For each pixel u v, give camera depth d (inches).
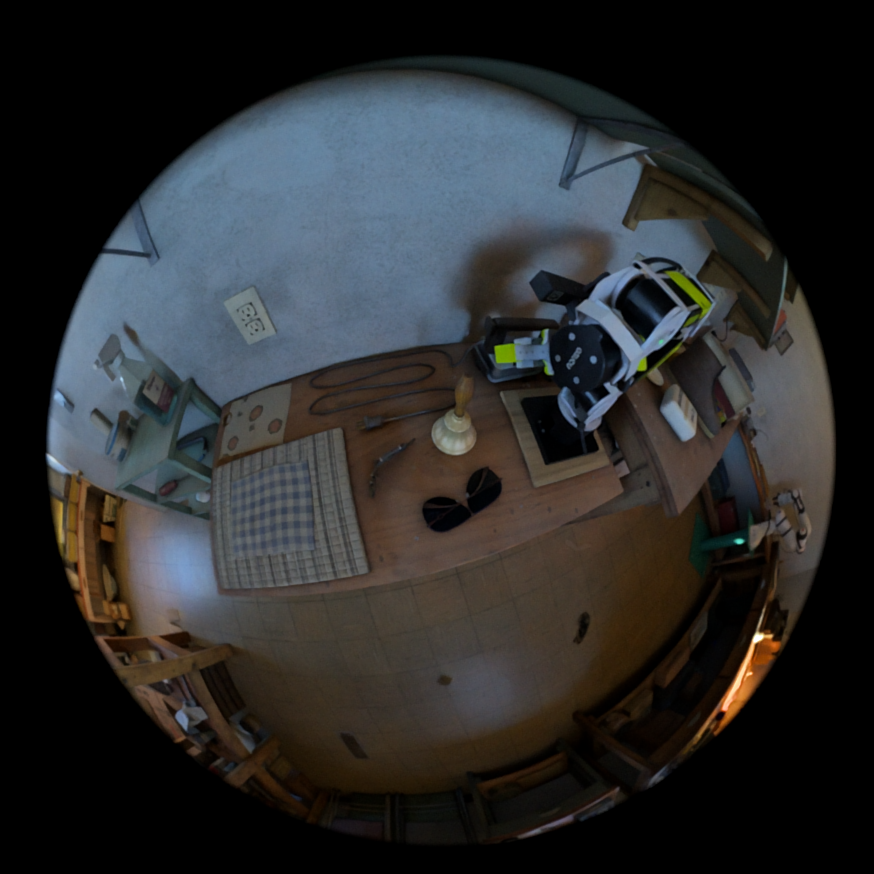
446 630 34.16
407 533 13.49
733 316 14.28
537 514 14.50
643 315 4.94
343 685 26.50
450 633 33.94
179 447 15.14
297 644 29.04
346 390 17.13
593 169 3.75
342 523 12.91
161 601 20.37
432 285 14.33
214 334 10.03
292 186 4.39
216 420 16.08
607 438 44.23
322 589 11.47
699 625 22.63
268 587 10.84
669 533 43.18
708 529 43.49
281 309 11.68
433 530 13.32
